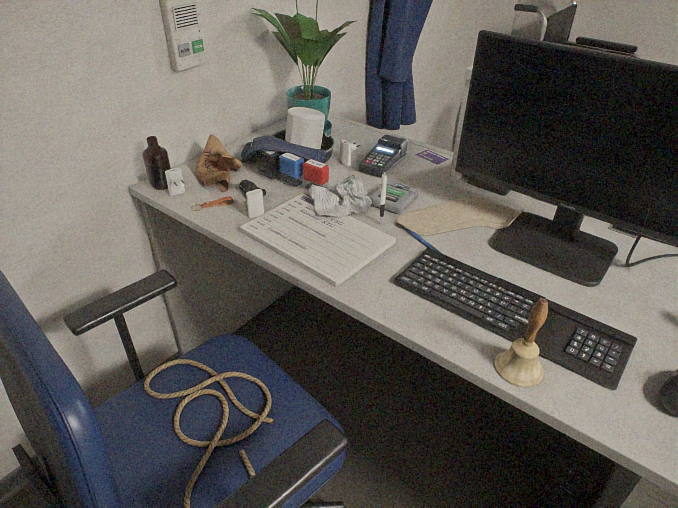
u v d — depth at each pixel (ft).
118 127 4.179
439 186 4.546
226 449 3.407
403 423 5.390
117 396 3.741
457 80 8.973
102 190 4.285
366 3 6.120
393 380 5.841
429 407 5.556
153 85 4.285
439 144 9.421
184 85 4.528
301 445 2.724
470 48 8.890
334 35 4.759
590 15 9.129
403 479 4.896
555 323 3.124
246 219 4.072
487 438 5.264
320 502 4.393
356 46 6.290
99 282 4.619
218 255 5.615
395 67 6.394
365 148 5.139
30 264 4.033
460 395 5.690
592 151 3.286
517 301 3.253
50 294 4.274
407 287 3.390
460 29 8.315
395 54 6.314
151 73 4.227
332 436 2.770
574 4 8.665
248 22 4.822
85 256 4.400
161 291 3.743
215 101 4.874
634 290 3.454
